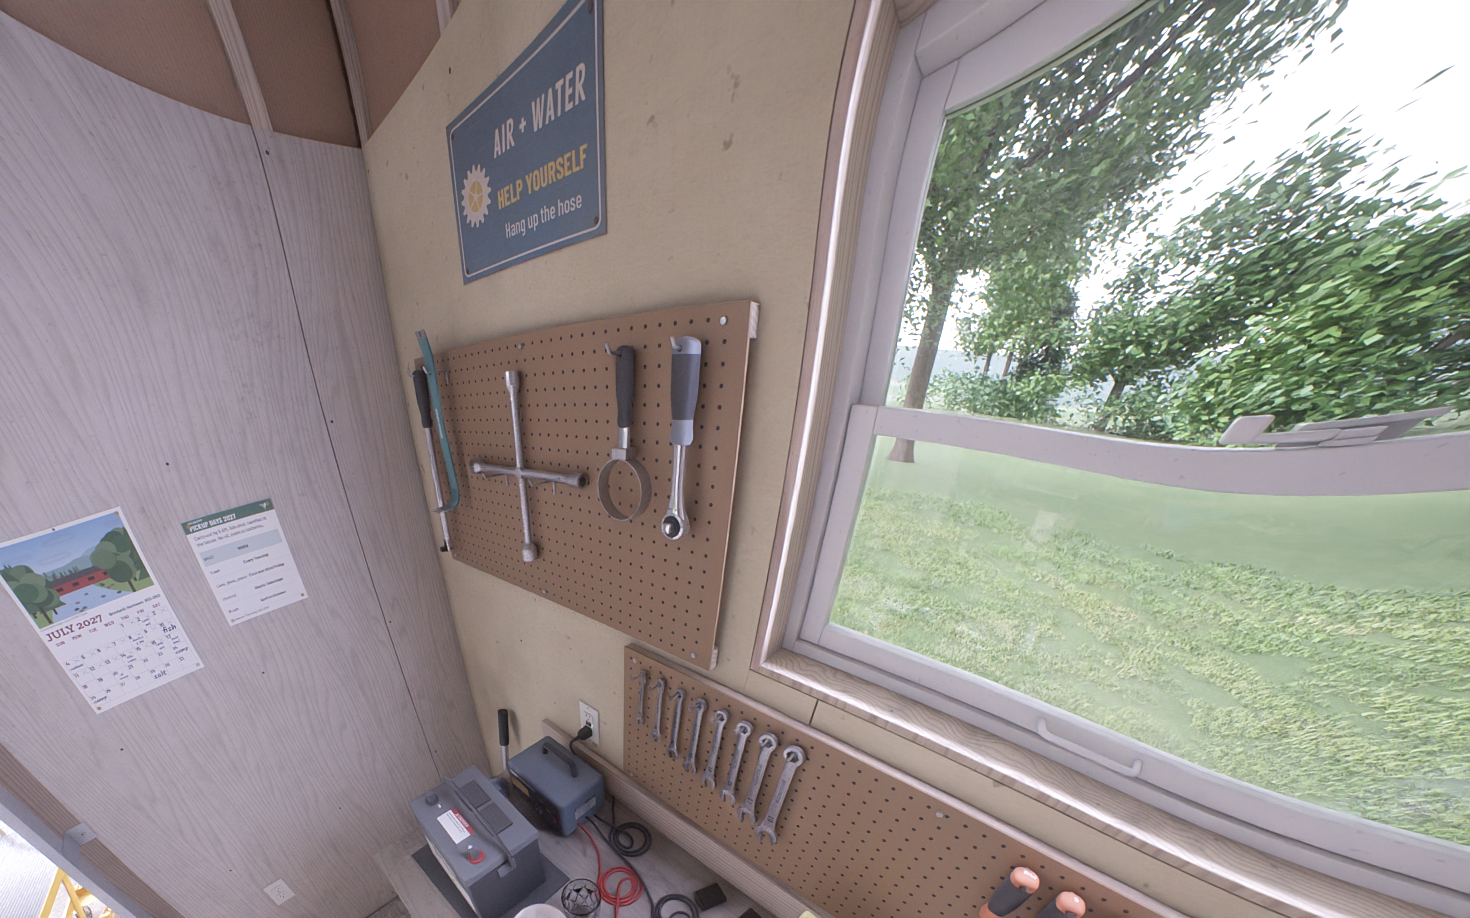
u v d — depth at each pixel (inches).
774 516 22.79
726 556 26.09
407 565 53.39
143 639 36.97
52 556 29.48
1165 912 15.37
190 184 25.58
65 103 21.63
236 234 28.64
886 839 25.16
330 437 41.50
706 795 36.16
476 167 24.31
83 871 36.88
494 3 18.46
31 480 26.75
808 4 11.87
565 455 30.55
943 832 22.19
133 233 24.88
